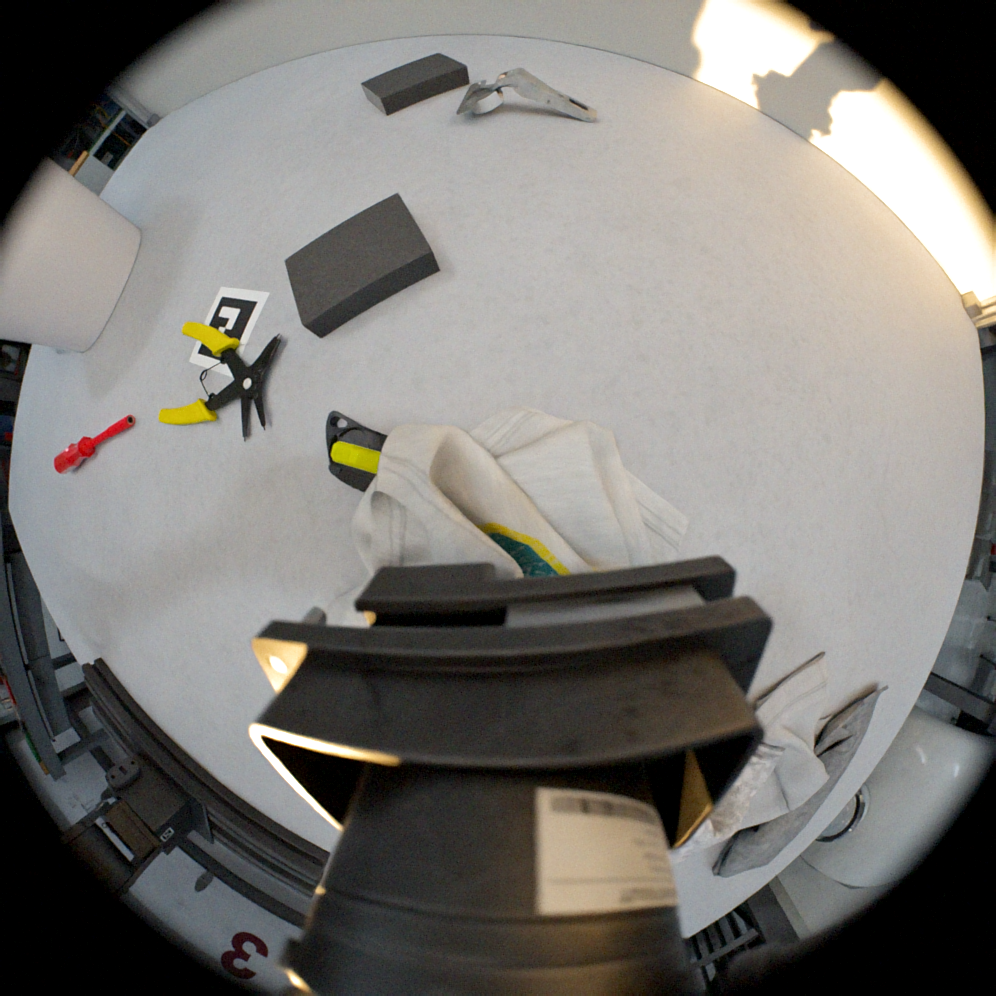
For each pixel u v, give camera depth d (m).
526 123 0.194
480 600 0.067
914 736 0.313
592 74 0.186
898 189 0.124
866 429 0.179
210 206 0.218
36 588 0.449
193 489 0.218
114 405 0.229
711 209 0.185
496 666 0.051
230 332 0.213
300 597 0.211
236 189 0.215
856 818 0.263
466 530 0.133
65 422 0.244
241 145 0.216
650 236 0.190
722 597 0.064
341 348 0.206
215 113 0.224
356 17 0.150
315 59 0.209
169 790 0.177
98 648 0.244
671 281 0.190
